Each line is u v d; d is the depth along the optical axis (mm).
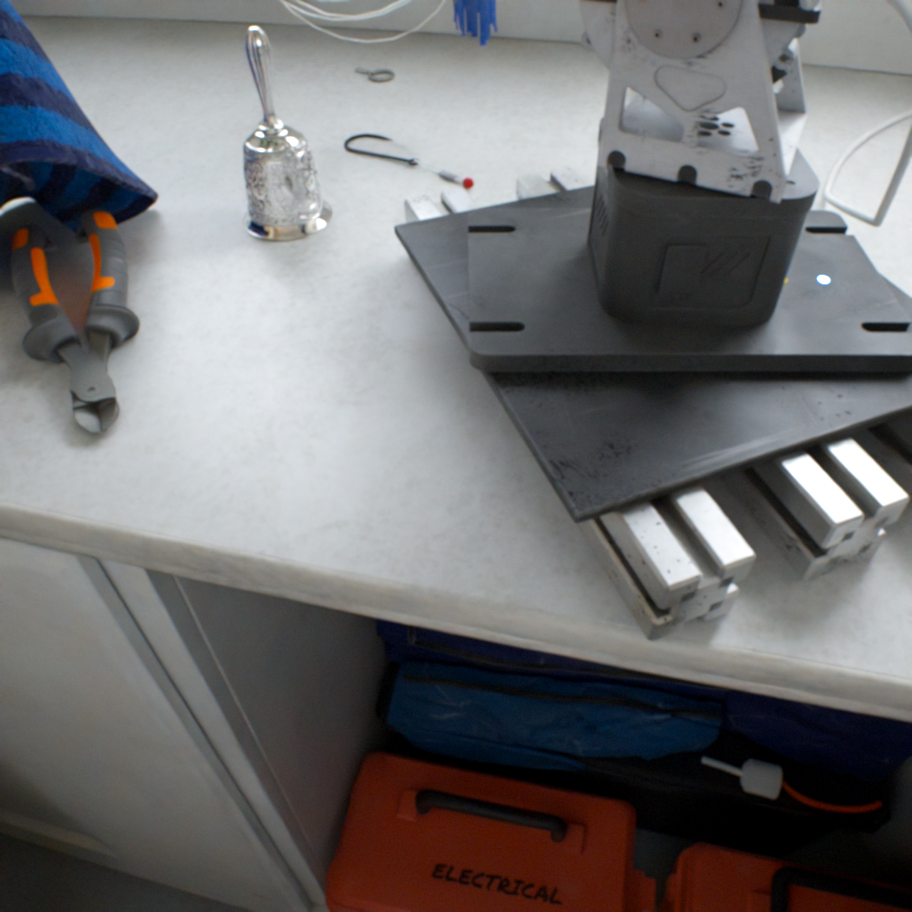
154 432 392
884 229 519
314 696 748
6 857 1082
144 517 354
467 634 337
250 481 369
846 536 305
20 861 1079
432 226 437
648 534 294
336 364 427
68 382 420
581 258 395
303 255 503
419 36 788
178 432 392
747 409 331
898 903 749
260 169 488
